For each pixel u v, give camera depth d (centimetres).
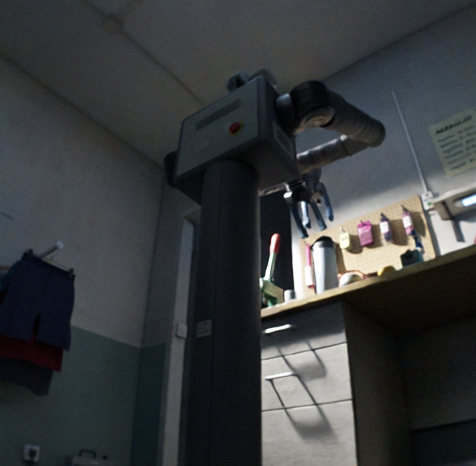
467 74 203.8
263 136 98.0
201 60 268.7
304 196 146.8
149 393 252.7
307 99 105.0
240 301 83.0
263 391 135.4
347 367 120.5
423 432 145.1
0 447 176.5
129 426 246.7
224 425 69.2
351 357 123.2
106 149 314.5
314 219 230.6
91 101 296.9
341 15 237.8
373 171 218.5
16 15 229.3
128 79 280.9
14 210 233.0
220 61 269.5
